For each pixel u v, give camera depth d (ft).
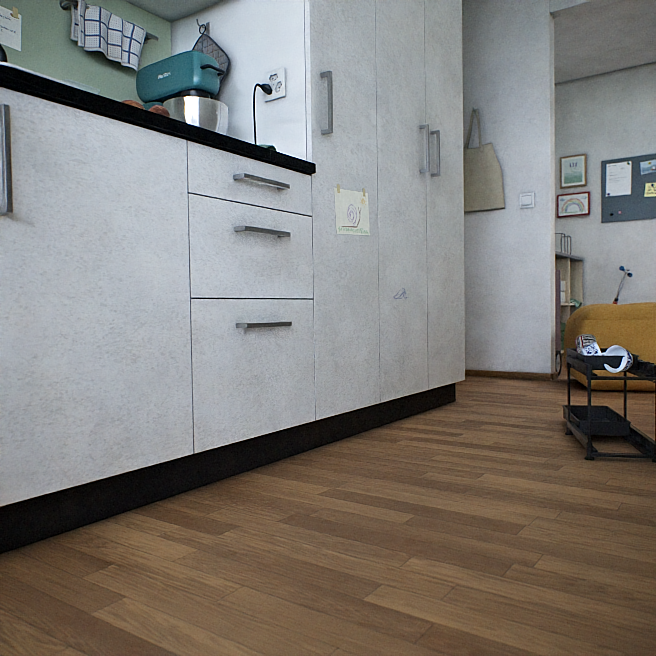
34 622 2.923
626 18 14.962
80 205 4.004
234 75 6.658
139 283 4.393
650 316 9.973
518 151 12.251
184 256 4.740
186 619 2.930
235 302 5.211
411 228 7.899
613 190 18.432
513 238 12.367
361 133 6.877
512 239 12.380
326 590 3.209
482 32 12.594
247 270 5.333
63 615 2.986
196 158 4.838
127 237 4.307
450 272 8.928
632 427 6.491
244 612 2.989
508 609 2.980
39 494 3.783
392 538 3.916
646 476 5.233
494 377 12.603
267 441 5.815
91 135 4.068
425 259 8.242
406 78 7.764
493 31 12.461
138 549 3.798
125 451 4.302
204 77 6.005
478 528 4.070
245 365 5.318
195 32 6.981
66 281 3.925
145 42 6.902
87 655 2.636
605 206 18.579
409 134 7.840
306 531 4.062
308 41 6.077
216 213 5.021
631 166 18.133
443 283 8.727
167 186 4.599
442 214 8.688
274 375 5.642
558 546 3.747
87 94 3.977
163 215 4.569
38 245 3.770
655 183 17.781
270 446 5.851
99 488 4.316
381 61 7.240
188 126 4.690
